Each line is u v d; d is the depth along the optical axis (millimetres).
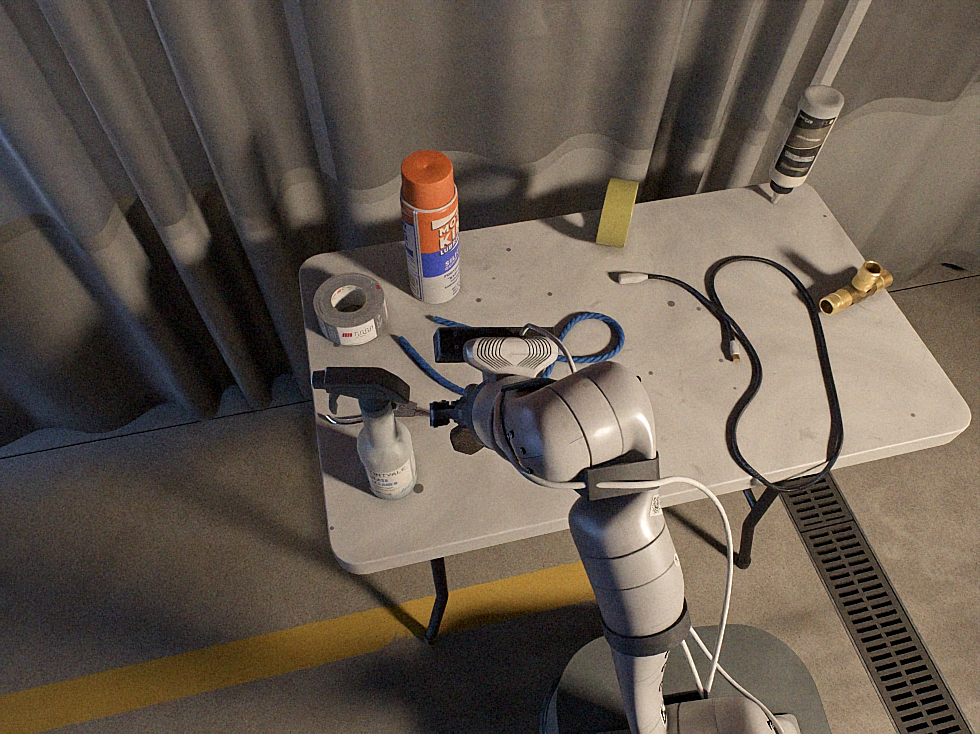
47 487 1737
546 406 480
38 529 1678
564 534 1691
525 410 485
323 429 1002
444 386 1046
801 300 1148
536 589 1617
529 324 666
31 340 1428
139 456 1788
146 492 1734
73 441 1808
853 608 1606
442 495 949
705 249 1208
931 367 1079
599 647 1264
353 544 910
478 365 649
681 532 1699
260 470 1772
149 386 1725
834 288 1164
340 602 1594
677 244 1214
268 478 1760
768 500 1385
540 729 1437
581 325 1113
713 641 1273
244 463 1782
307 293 1140
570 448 472
